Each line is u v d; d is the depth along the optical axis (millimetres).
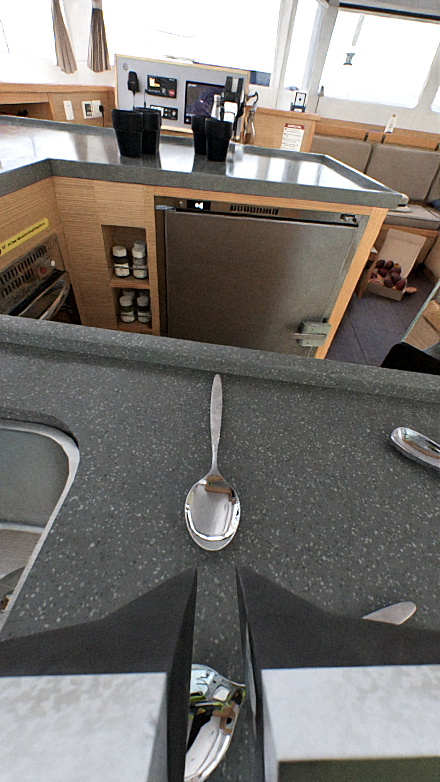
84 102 1950
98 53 2080
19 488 273
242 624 78
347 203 816
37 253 717
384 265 2704
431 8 2399
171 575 149
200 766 105
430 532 177
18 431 214
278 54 2174
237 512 168
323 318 1081
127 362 255
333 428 226
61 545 153
